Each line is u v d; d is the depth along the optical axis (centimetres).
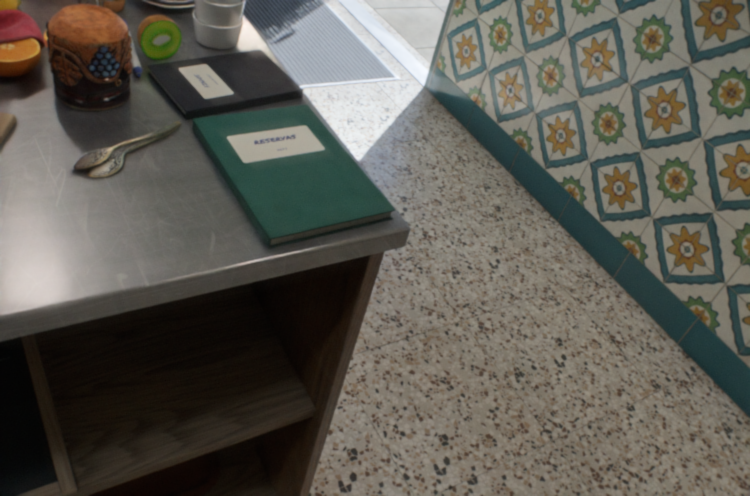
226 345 104.7
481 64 247.3
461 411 163.3
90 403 92.6
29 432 86.9
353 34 302.4
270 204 68.9
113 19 73.5
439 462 151.7
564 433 165.0
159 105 80.0
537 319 192.6
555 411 169.4
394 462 149.5
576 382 178.1
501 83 240.1
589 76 206.2
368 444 151.2
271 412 97.7
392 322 179.8
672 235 191.8
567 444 162.8
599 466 160.0
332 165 76.1
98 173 68.4
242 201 69.2
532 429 163.8
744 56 164.2
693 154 181.1
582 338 190.8
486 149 253.9
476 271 202.2
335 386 93.6
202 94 81.5
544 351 183.9
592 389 177.5
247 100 82.7
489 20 239.1
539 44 221.0
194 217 67.1
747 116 166.4
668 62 182.2
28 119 72.9
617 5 192.5
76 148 71.0
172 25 85.3
